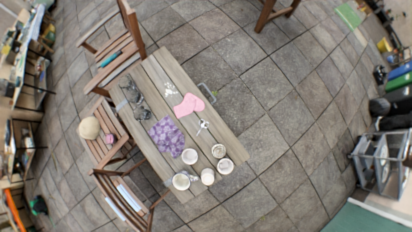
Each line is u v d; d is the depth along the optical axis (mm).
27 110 1004
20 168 899
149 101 852
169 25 1492
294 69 1445
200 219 1285
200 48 1458
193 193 800
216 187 1323
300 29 1509
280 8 1542
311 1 1593
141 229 503
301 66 1451
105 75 769
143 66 875
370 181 1055
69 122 1373
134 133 833
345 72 1460
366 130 1379
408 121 684
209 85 1417
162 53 884
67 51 1486
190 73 1430
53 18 1630
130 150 1268
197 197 1311
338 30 1541
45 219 1148
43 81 1214
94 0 1603
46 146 1328
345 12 1612
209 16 1506
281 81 1428
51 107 1392
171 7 1530
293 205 1295
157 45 1471
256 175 1338
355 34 1558
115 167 1330
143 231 501
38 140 1333
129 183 1315
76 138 1354
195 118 843
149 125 838
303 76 1438
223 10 1519
